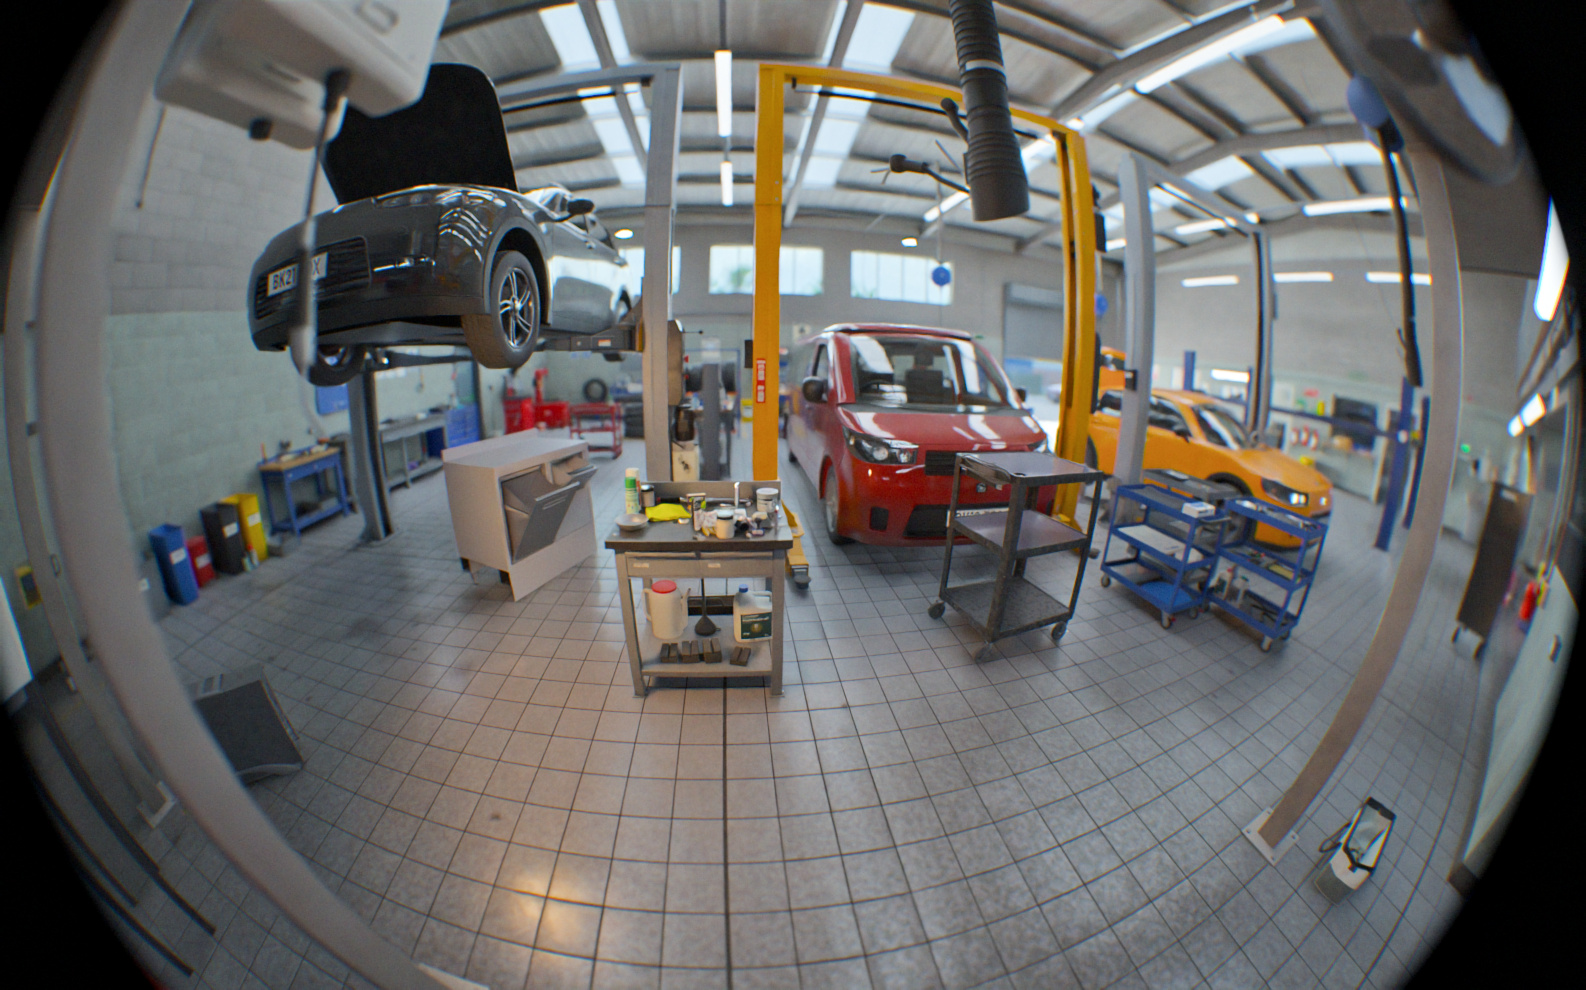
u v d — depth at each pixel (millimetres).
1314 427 5775
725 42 3049
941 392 5137
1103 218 3393
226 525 2085
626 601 1889
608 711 1879
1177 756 1294
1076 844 1062
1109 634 2344
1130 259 3667
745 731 1825
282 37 210
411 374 5796
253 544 2421
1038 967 650
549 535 2992
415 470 5511
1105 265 12256
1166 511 2331
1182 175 5477
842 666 2303
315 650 1740
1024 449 3202
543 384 11458
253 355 2642
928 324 12219
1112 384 5644
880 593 3097
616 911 926
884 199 10299
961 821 1287
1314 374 5652
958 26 1161
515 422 8544
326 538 3269
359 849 793
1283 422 8466
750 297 11641
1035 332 12491
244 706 816
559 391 11667
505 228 1957
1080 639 2346
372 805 1004
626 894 996
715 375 5620
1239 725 1303
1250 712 1347
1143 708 1657
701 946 846
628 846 1188
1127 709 1683
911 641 2510
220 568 2087
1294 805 616
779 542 1859
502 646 2251
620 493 5337
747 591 2242
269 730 896
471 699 1777
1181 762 1253
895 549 3850
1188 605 2237
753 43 4856
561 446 3223
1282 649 1689
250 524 2401
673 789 1475
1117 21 2964
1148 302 3603
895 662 2320
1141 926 643
